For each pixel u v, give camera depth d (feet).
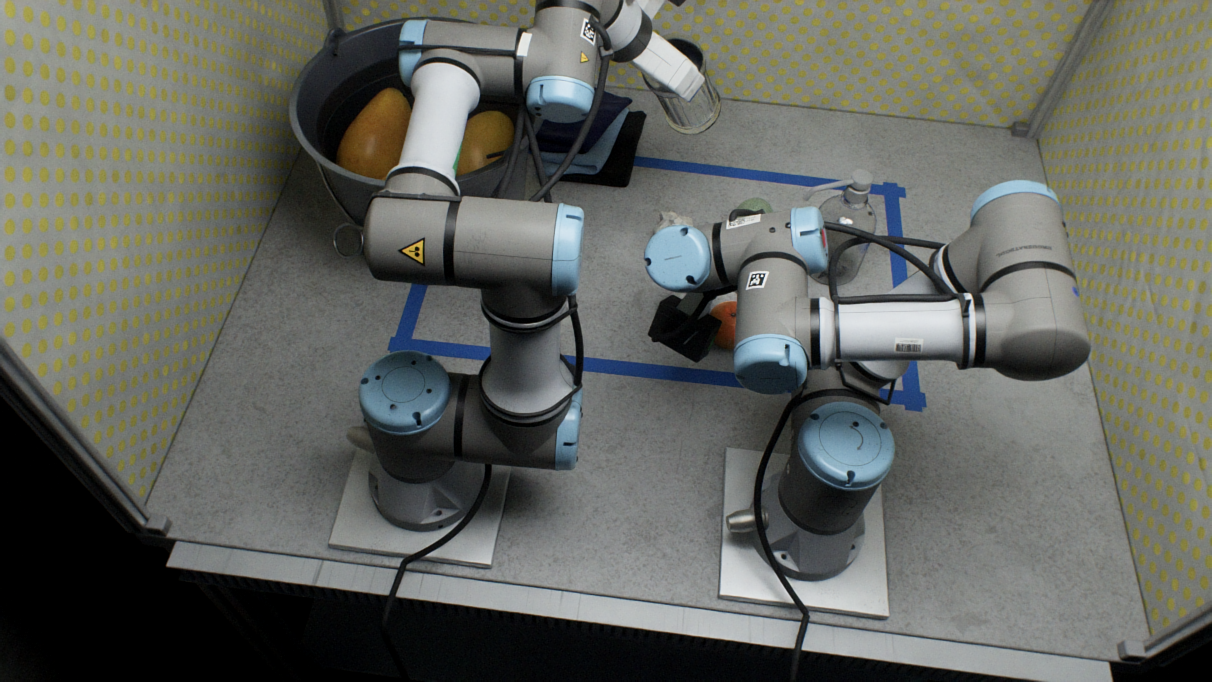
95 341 3.019
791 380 2.577
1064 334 2.352
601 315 4.038
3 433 4.370
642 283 4.149
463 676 5.267
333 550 3.379
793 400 3.119
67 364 2.884
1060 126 4.517
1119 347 3.728
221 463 3.569
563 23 2.768
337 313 4.000
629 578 3.352
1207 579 3.014
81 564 5.138
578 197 4.443
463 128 2.707
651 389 3.824
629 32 3.075
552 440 2.955
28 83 2.557
